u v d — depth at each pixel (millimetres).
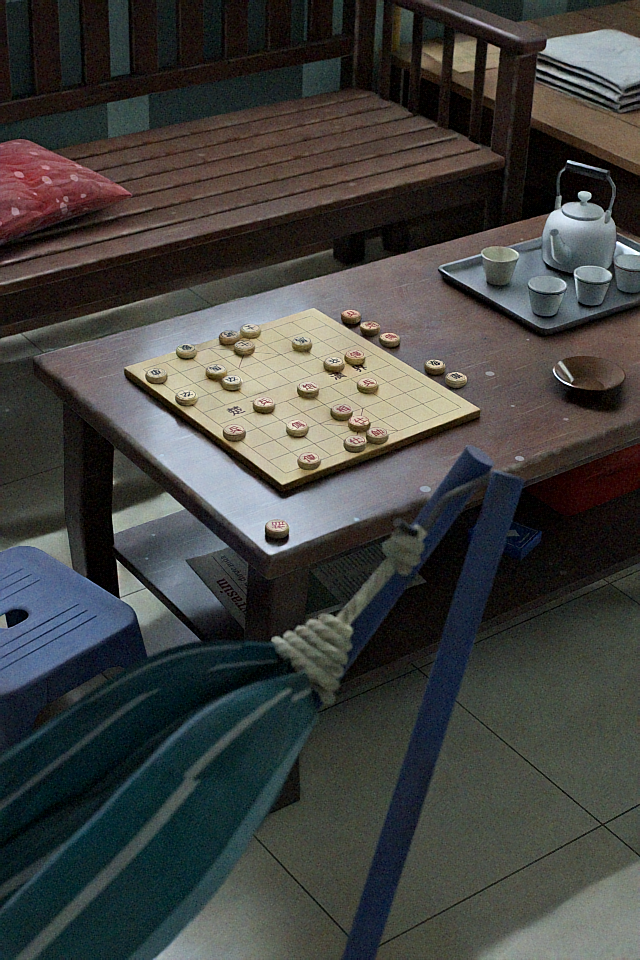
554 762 2311
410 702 2413
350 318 2439
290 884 2100
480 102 3180
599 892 2104
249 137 3189
